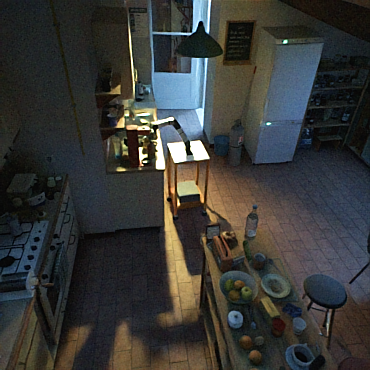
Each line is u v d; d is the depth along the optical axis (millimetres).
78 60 2750
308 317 2134
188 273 3523
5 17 2534
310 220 4251
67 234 3250
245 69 4967
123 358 2831
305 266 3655
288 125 4830
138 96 5001
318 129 5555
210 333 2884
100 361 2812
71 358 2830
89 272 3509
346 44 4983
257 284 2306
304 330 2065
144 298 3274
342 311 3247
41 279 2441
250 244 2607
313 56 4301
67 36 2644
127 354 2856
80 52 2719
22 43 2638
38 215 2809
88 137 3148
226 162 5303
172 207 4379
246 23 4600
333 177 5033
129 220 3819
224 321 2086
